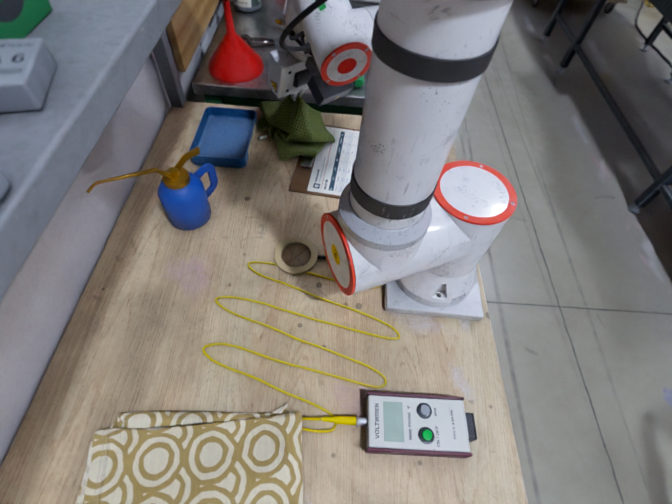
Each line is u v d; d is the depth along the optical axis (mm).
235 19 1201
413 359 614
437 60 263
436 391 588
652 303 1763
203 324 624
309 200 792
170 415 532
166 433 517
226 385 572
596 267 1859
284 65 674
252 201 780
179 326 619
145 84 826
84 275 661
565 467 1350
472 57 267
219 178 810
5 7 230
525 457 1359
